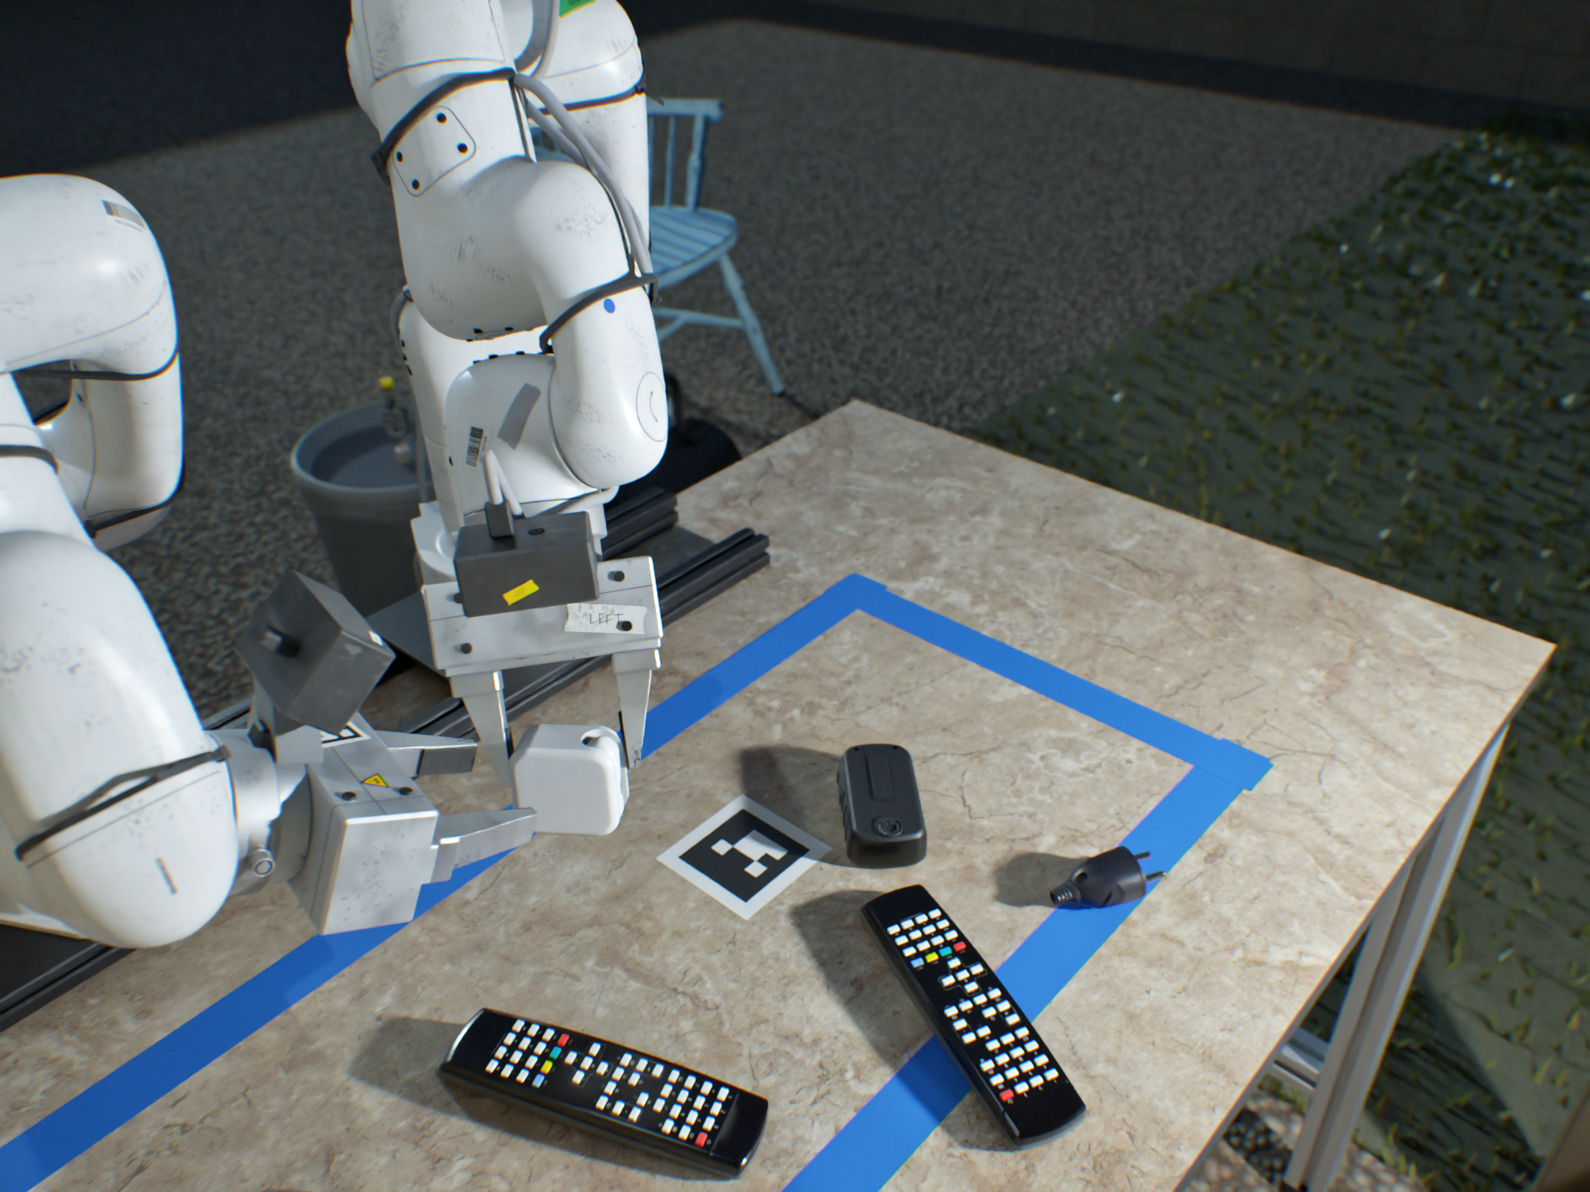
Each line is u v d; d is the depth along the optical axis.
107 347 0.612
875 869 0.886
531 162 0.706
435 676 1.075
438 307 0.702
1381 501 2.824
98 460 0.726
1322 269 3.923
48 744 0.478
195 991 0.814
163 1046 0.781
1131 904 0.854
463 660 0.704
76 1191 0.705
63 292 0.574
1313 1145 1.466
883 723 1.012
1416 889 1.221
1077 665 1.067
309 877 0.605
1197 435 3.096
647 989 0.807
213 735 0.596
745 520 1.269
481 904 0.868
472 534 0.652
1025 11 6.844
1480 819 2.025
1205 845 0.897
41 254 0.565
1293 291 3.797
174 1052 0.777
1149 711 1.016
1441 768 0.955
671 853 0.902
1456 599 2.488
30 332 0.575
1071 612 1.129
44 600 0.474
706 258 2.916
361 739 0.645
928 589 1.163
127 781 0.497
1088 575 1.176
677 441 2.688
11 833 0.492
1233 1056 0.758
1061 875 0.877
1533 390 3.251
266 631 0.564
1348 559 2.639
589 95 0.793
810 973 0.814
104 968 0.828
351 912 0.601
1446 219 4.280
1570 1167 1.317
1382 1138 1.584
